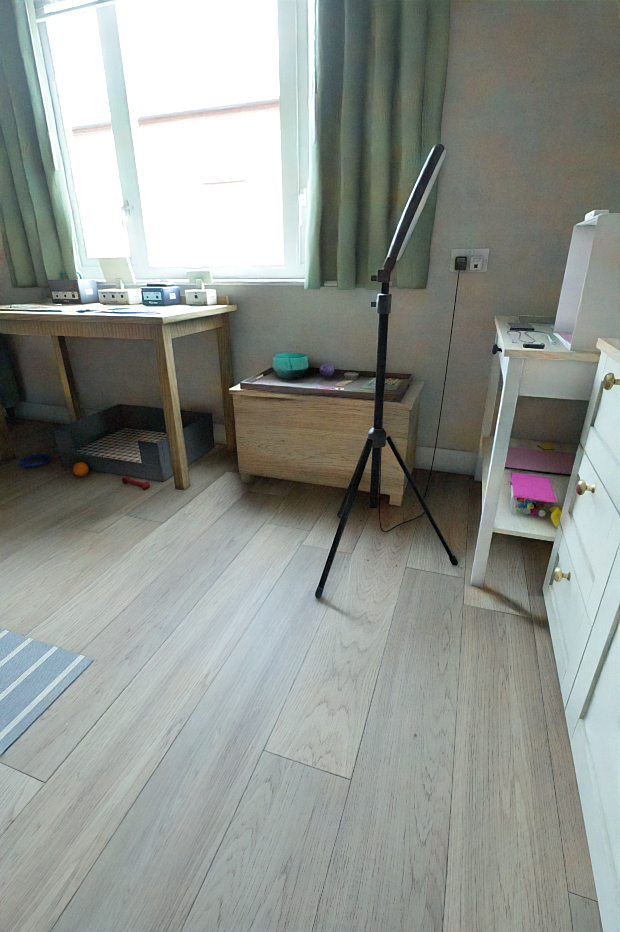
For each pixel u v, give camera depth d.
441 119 1.648
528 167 1.660
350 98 1.620
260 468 2.052
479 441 2.114
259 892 0.725
